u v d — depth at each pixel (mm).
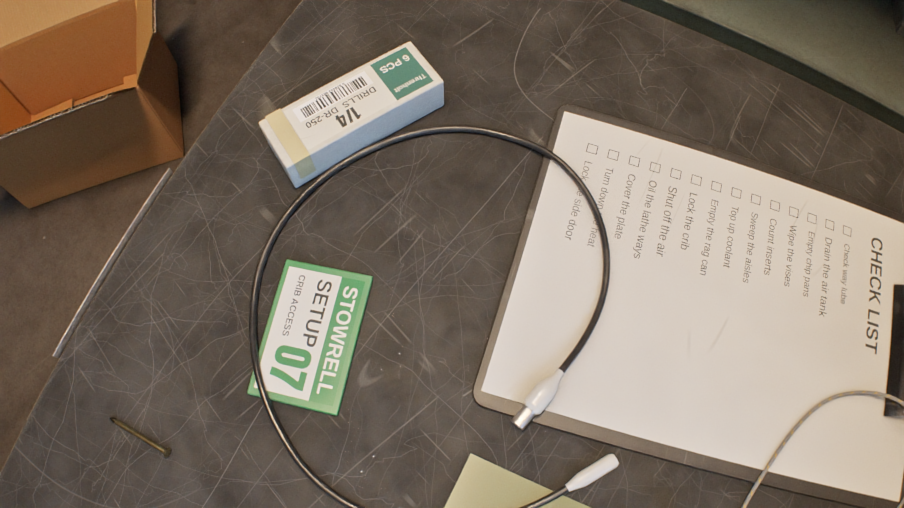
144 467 372
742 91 474
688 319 402
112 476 369
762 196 434
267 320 408
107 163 1519
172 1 1824
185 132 1639
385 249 425
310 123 426
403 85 437
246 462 375
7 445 1327
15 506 358
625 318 403
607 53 485
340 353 396
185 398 389
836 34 530
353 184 443
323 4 506
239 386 392
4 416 1353
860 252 418
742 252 419
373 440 380
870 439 369
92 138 1412
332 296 410
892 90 508
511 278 414
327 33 494
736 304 405
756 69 482
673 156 446
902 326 391
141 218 439
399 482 371
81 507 361
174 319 408
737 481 368
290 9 1792
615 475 371
